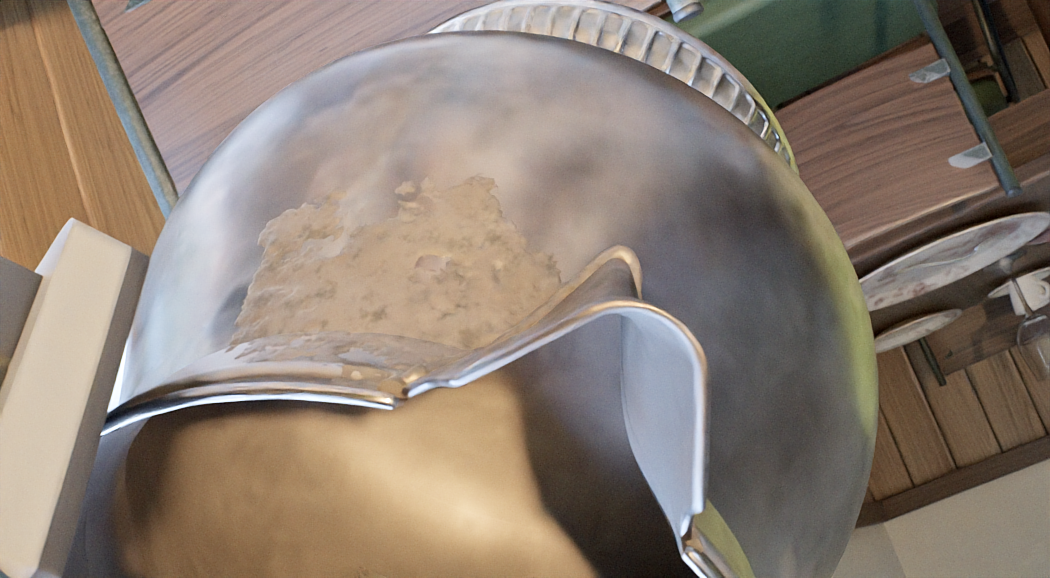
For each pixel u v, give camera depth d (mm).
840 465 130
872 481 3311
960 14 3307
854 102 1520
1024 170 1765
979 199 1784
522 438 185
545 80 128
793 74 1948
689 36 165
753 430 119
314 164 124
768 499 120
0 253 1007
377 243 116
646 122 126
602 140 123
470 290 112
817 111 1535
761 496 119
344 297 113
